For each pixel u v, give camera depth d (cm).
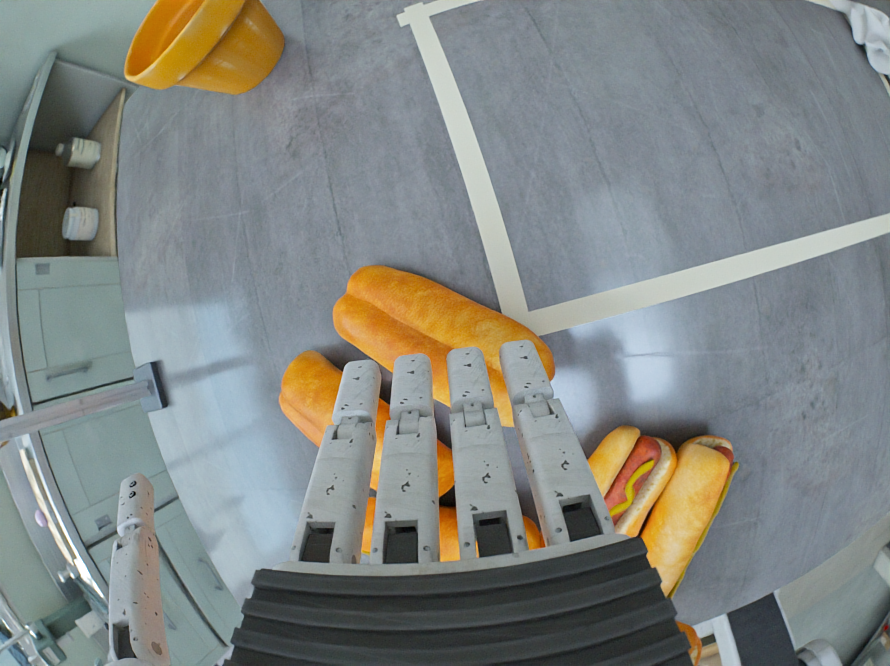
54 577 47.4
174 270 33.0
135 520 8.0
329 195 27.1
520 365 12.4
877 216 13.9
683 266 21.2
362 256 27.0
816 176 16.3
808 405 18.8
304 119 27.0
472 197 24.4
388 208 26.0
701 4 16.4
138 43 17.7
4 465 45.8
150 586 6.0
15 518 43.1
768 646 21.8
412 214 25.6
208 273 31.4
